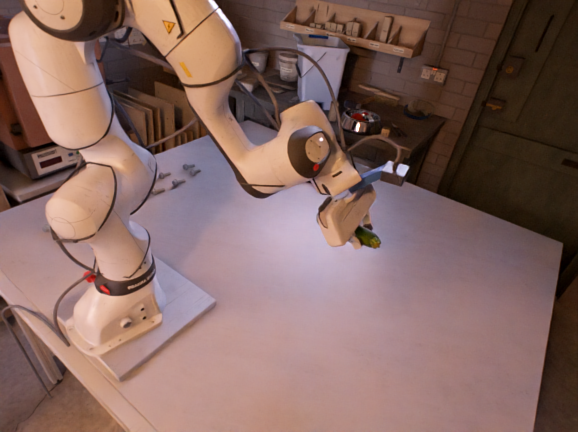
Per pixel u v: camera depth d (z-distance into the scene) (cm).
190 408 72.9
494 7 182.6
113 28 48.3
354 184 68.0
